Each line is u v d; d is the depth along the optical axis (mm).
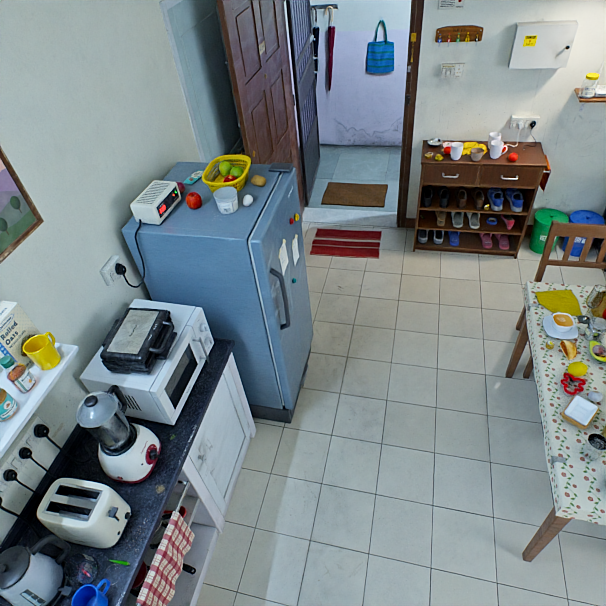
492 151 3202
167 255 2018
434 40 3058
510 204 3498
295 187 2268
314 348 3250
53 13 1584
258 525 2427
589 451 1721
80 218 1806
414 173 3754
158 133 2281
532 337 2240
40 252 1628
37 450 1703
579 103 3115
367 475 2562
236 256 1921
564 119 3206
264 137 3138
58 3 1601
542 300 2352
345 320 3411
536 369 2115
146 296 2316
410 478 2527
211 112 2862
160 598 1648
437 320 3323
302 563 2277
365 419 2812
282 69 3310
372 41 4540
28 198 1538
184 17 2438
